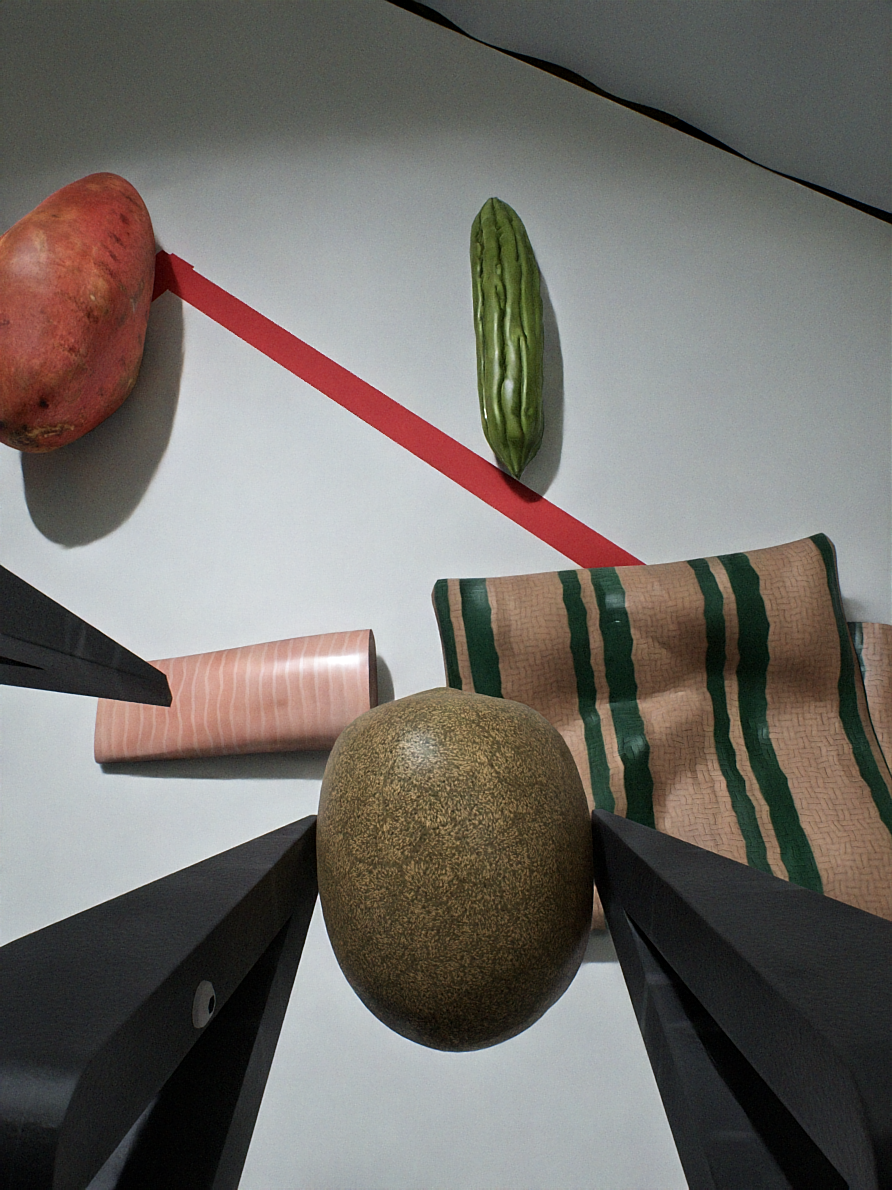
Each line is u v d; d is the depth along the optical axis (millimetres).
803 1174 96
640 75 573
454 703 126
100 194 494
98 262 456
